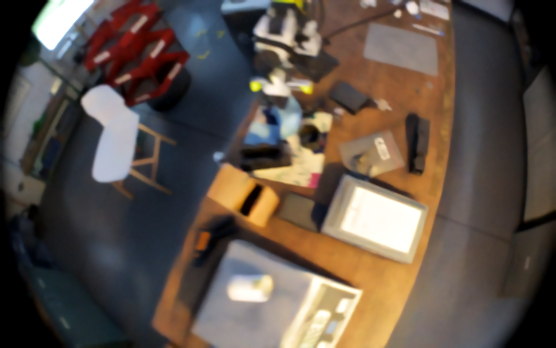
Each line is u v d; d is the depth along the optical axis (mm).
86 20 2154
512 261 1085
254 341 484
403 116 725
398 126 717
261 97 850
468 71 1723
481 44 1798
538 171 1096
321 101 798
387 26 870
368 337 529
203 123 2027
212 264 681
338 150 729
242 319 508
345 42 875
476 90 1647
